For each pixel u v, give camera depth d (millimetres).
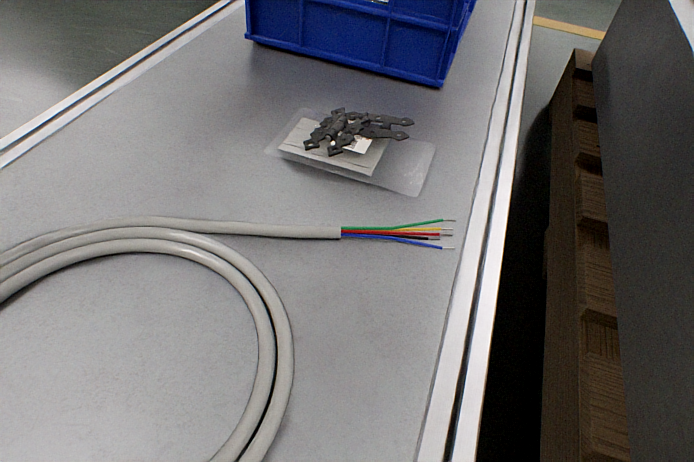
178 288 374
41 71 883
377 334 366
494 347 571
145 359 329
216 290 377
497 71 713
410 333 370
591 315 469
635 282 444
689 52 481
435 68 629
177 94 570
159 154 487
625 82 651
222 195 454
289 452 297
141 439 292
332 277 400
